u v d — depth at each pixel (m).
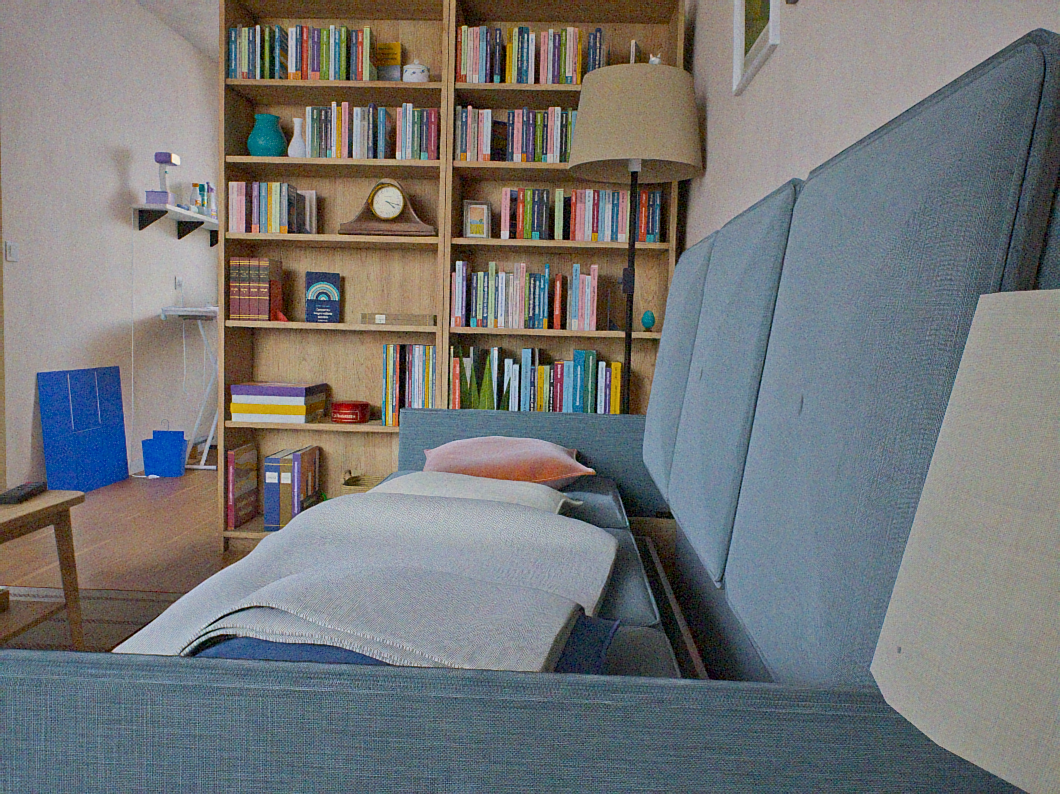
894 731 0.576
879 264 0.755
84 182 4.103
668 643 1.181
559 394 3.044
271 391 3.068
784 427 0.954
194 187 5.103
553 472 2.064
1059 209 0.591
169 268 5.011
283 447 3.363
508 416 2.500
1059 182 0.591
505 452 2.188
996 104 0.625
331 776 0.595
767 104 1.866
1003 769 0.277
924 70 1.042
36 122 3.719
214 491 4.224
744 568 1.077
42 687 0.600
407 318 3.043
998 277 0.597
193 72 5.249
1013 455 0.295
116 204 4.400
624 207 2.989
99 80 4.205
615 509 2.024
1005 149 0.606
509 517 1.523
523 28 2.958
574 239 3.004
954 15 0.965
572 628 0.954
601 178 2.878
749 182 2.027
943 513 0.324
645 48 3.196
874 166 0.862
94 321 4.228
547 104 3.146
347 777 0.594
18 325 3.639
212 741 0.596
